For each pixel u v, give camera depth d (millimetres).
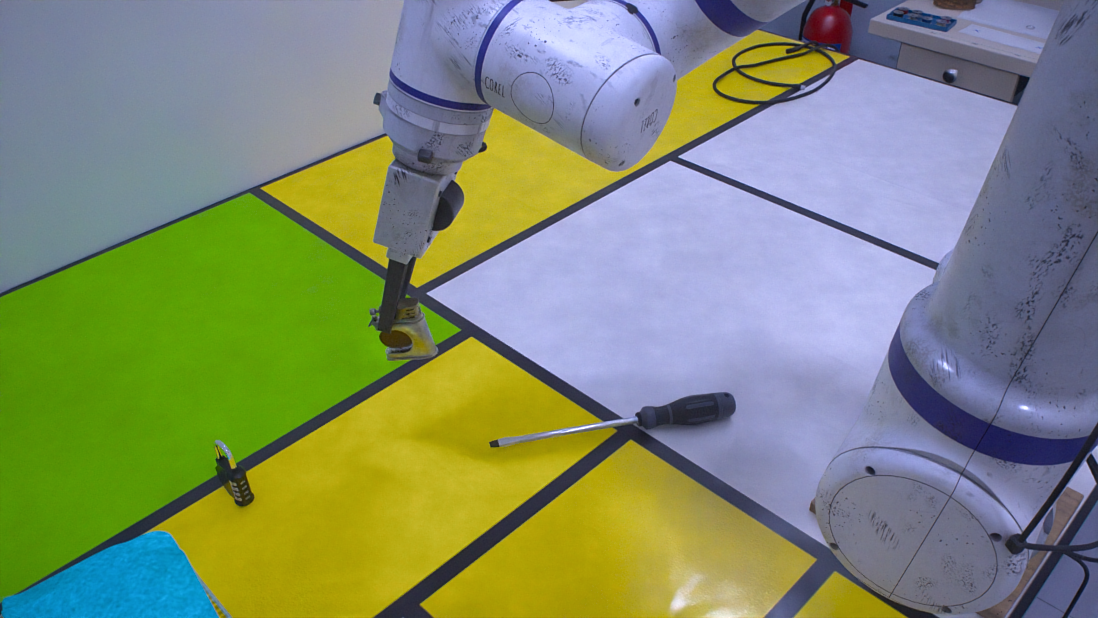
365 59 1600
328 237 1417
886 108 1763
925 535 658
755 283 1301
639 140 730
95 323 1250
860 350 1179
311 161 1612
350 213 1473
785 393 1116
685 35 774
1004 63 1997
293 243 1404
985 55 2019
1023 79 2080
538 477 1012
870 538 692
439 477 1014
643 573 908
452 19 737
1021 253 537
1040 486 619
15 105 1217
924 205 1469
